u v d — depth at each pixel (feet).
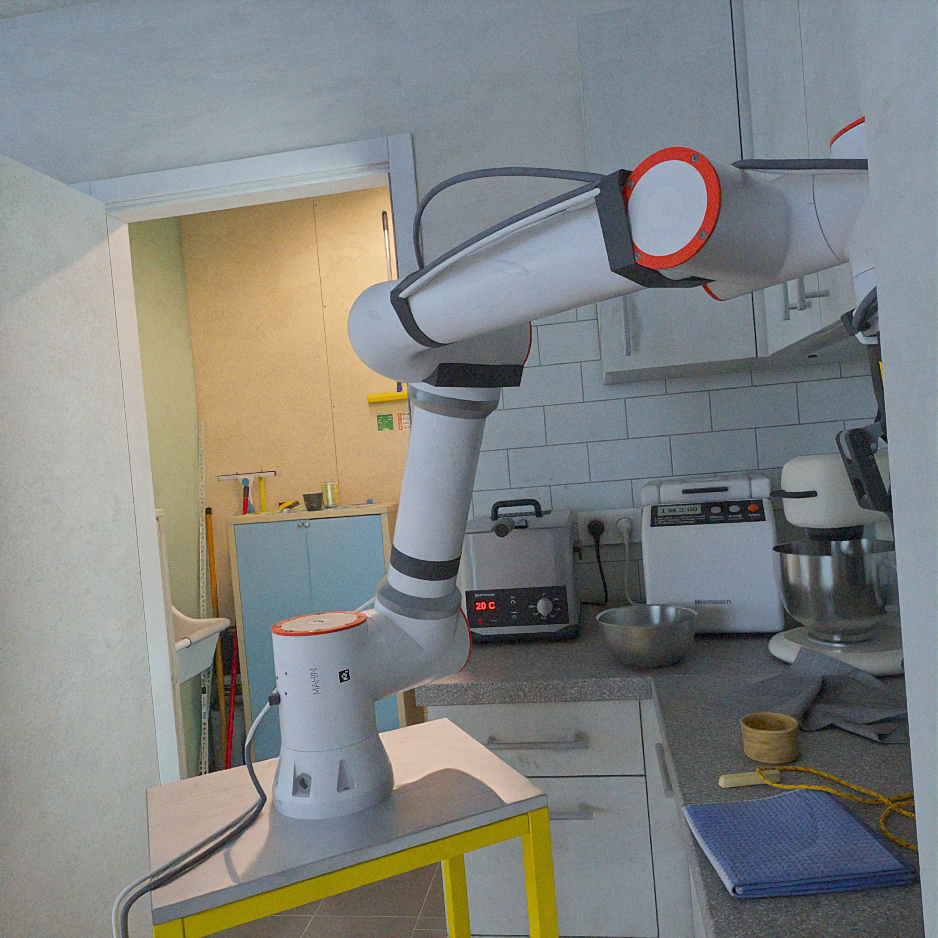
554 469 6.318
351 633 3.015
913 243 0.753
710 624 4.878
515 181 6.289
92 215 6.577
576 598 5.292
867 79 0.836
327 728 2.957
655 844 4.415
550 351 6.288
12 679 5.325
